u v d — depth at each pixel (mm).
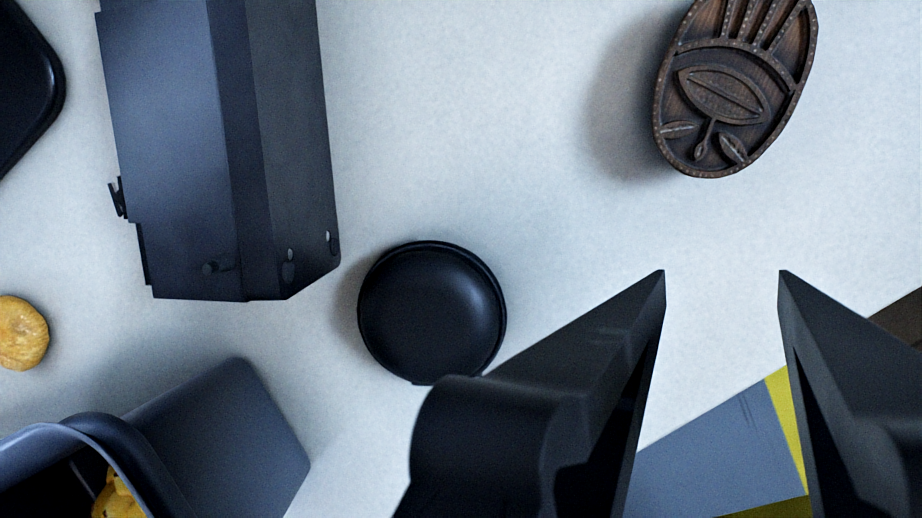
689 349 321
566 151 313
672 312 319
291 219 286
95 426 246
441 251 311
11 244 391
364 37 322
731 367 319
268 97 267
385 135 330
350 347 359
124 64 276
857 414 80
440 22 313
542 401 83
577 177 315
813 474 104
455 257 309
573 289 327
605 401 101
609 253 319
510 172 321
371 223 341
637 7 294
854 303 301
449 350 310
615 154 309
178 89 268
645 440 336
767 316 310
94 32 351
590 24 299
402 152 330
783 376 832
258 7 260
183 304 375
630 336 114
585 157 312
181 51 263
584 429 92
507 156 320
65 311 393
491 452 80
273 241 268
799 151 292
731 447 763
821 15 279
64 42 356
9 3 348
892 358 91
